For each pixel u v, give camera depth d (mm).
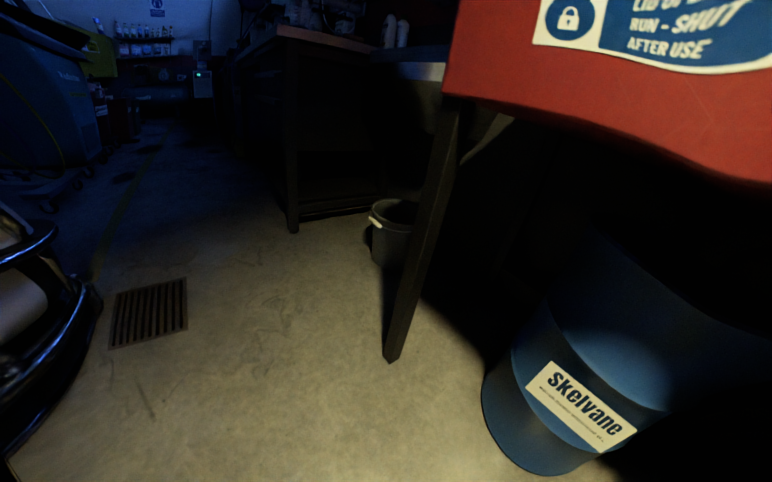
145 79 3314
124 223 1003
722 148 121
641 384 263
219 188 1532
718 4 110
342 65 974
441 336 808
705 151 130
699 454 449
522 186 845
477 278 1094
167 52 3485
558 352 396
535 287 803
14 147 997
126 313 614
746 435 394
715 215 249
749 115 109
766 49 103
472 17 274
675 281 272
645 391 259
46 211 871
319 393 581
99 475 288
